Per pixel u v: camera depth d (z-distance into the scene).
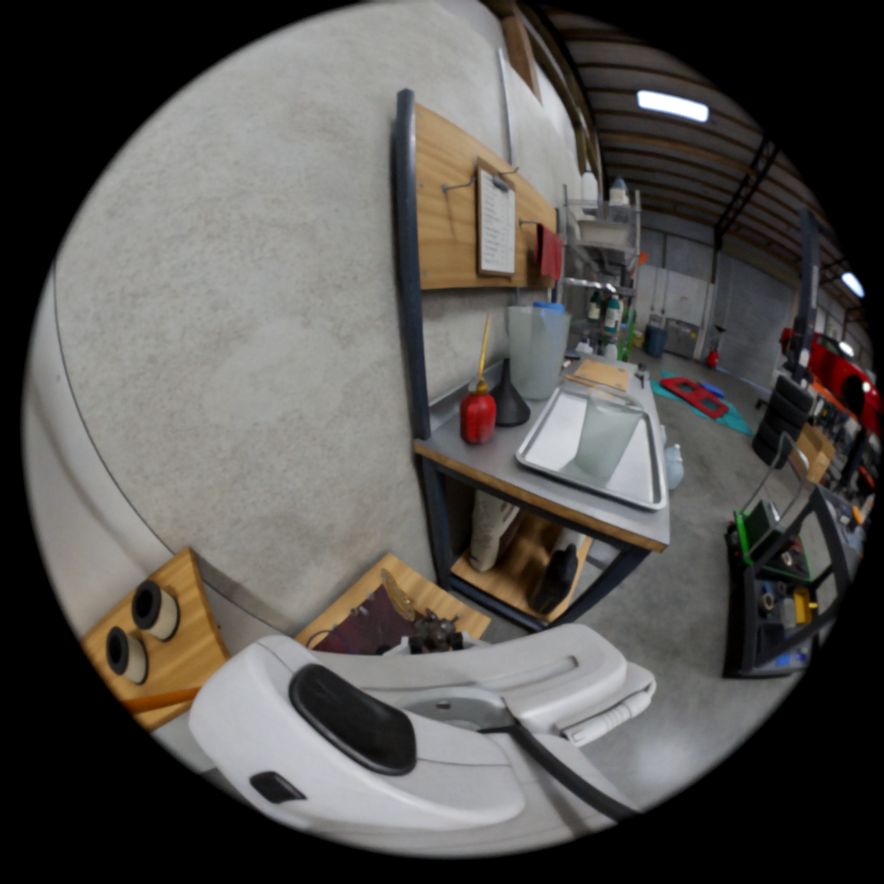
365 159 0.252
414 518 0.735
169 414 0.180
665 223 3.850
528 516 1.184
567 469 0.466
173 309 0.150
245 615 0.300
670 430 2.092
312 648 0.378
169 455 0.186
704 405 2.508
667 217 3.700
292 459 0.360
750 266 2.525
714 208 2.272
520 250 0.694
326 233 0.278
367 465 0.512
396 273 0.415
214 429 0.240
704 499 1.275
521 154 0.579
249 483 0.301
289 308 0.284
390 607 0.497
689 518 1.180
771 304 2.474
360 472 0.500
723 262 3.150
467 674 0.090
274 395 0.308
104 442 0.096
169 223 0.093
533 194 0.655
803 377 1.060
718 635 0.480
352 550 0.538
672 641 0.596
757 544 0.596
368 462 0.512
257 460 0.307
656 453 0.452
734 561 0.746
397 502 0.639
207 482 0.240
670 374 3.621
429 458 0.583
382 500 0.585
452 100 0.273
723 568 0.786
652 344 4.534
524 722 0.052
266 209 0.190
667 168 2.113
